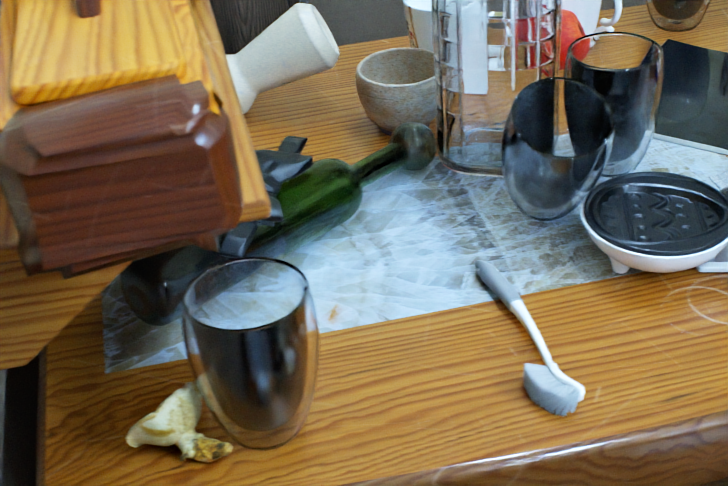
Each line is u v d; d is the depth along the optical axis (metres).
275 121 1.183
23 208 0.578
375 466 0.756
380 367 0.841
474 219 0.999
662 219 0.913
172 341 0.883
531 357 0.839
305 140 1.011
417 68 1.160
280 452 0.773
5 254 0.642
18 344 0.736
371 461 0.760
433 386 0.819
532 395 0.796
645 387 0.803
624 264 0.896
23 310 0.723
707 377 0.807
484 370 0.830
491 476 0.752
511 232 0.978
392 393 0.816
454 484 0.750
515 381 0.818
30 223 0.583
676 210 0.922
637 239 0.892
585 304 0.888
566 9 1.235
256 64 1.154
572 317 0.875
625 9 1.368
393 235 0.987
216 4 1.836
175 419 0.754
